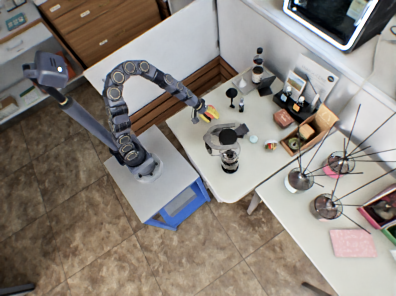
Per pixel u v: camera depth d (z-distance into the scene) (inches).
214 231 66.59
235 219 66.96
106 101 29.55
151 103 68.33
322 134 38.63
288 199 38.64
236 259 62.64
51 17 73.96
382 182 37.25
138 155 37.89
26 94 97.28
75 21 78.62
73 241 72.49
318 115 38.93
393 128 33.87
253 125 45.47
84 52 88.45
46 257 71.85
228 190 40.99
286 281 58.65
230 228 66.18
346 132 42.78
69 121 93.47
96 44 88.64
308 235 35.93
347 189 37.71
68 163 85.06
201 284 61.60
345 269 33.32
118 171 48.18
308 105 43.28
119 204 75.00
